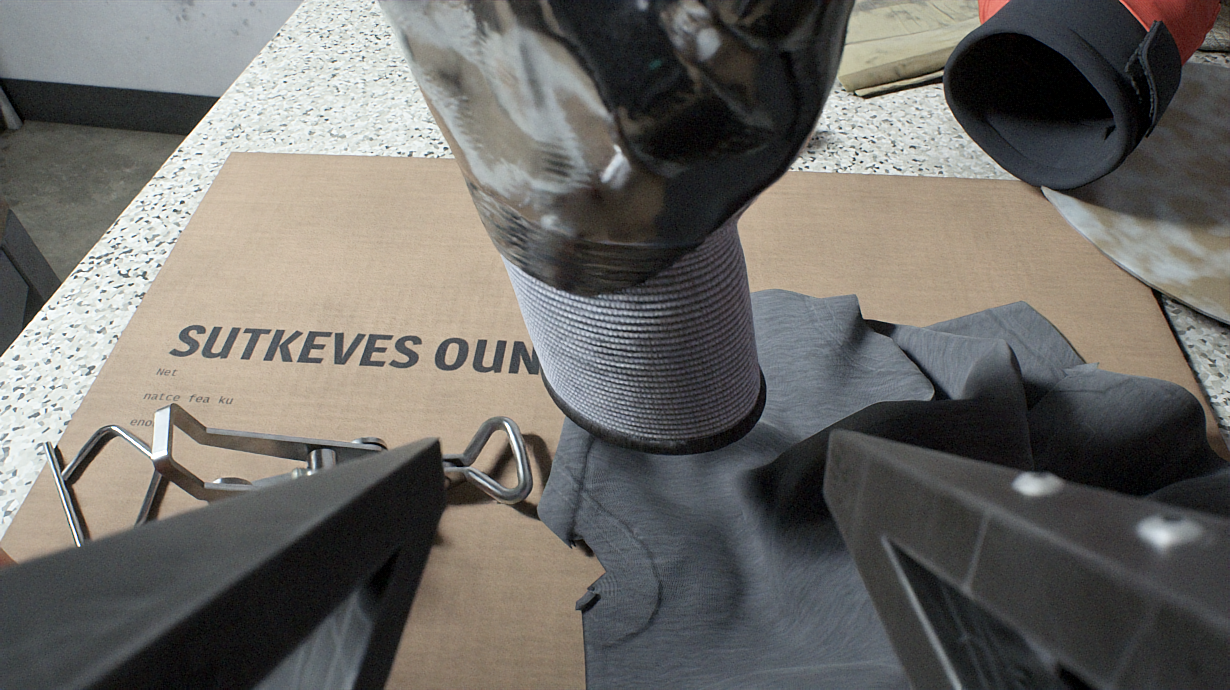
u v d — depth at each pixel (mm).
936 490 83
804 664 230
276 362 325
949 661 83
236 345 331
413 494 100
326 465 263
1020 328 328
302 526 72
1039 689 81
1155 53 316
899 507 92
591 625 252
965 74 373
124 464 295
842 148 419
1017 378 247
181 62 1575
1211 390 316
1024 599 69
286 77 470
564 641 251
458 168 404
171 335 335
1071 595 63
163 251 375
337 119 441
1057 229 370
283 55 485
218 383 318
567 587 263
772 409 301
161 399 314
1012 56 386
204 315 342
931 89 454
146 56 1579
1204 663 50
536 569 267
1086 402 271
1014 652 84
